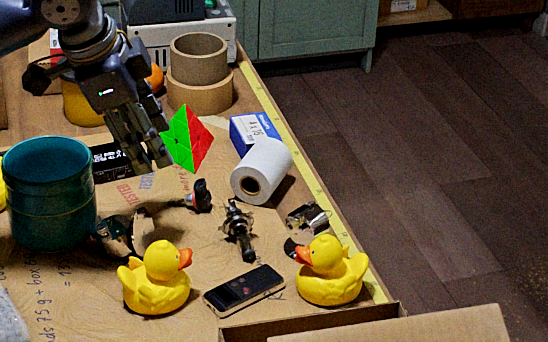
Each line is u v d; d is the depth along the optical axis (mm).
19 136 1362
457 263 2517
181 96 1412
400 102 3236
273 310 1071
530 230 2651
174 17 1479
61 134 1370
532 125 3136
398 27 3740
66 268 1120
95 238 1132
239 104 1461
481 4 3554
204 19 1499
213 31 1508
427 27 3749
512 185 2836
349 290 1063
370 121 3122
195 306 1072
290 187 1277
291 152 1350
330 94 3266
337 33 3261
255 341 968
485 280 2462
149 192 1255
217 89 1409
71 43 966
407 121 3130
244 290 1076
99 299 1076
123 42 1013
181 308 1069
